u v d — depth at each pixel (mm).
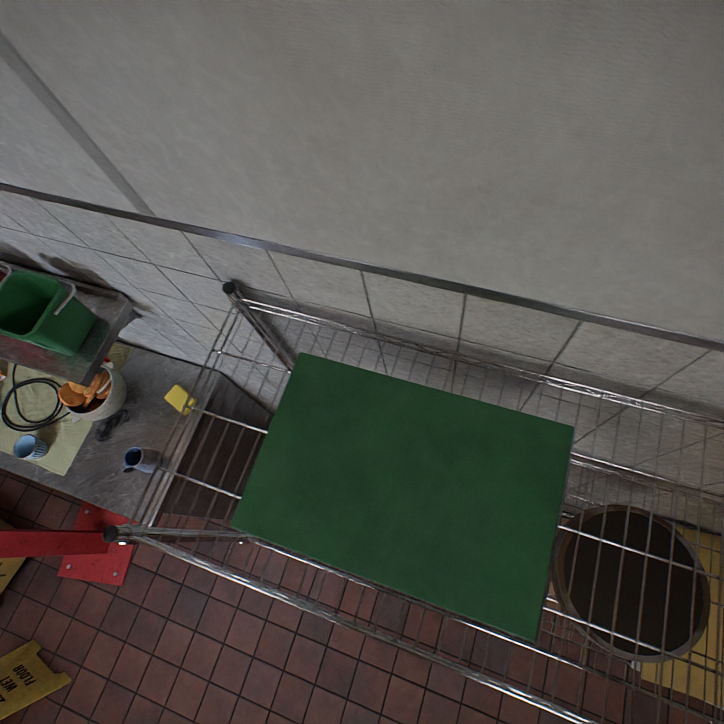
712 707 1856
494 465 673
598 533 1015
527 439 681
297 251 657
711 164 338
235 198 585
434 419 709
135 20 386
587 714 1888
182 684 2101
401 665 2026
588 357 671
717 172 342
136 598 2262
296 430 729
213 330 1189
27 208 839
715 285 451
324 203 534
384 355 945
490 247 510
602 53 293
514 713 1916
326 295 767
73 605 2286
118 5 378
